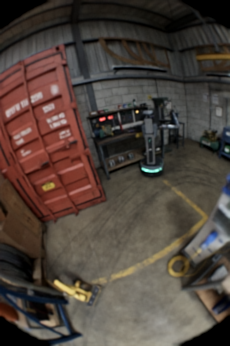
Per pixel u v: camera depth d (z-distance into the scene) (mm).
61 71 892
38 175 1418
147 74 2292
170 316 331
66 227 1649
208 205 1378
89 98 2228
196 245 753
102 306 603
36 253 1034
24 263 714
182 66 2402
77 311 516
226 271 383
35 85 873
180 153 2930
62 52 743
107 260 1128
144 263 1012
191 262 808
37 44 1009
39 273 830
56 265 1074
